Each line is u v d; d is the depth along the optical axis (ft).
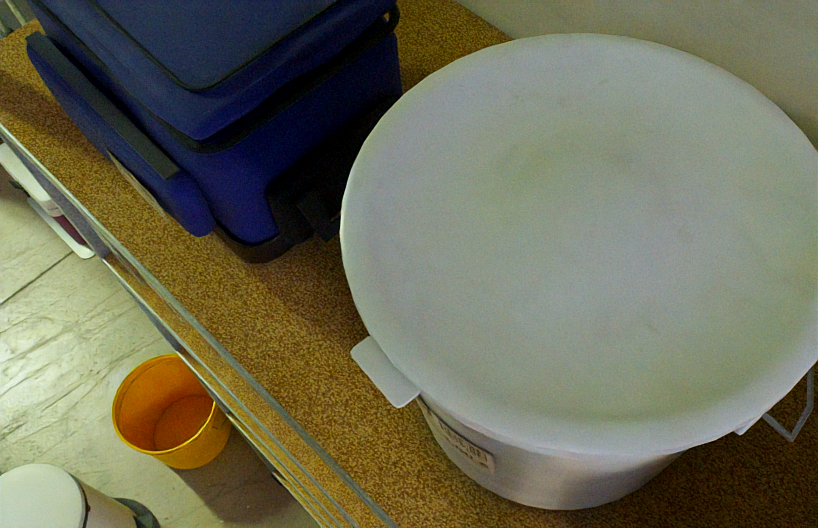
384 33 2.204
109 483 7.852
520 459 1.656
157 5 2.187
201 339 3.814
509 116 1.724
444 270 1.551
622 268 1.521
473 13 3.020
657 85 1.738
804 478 2.124
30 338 8.678
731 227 1.556
